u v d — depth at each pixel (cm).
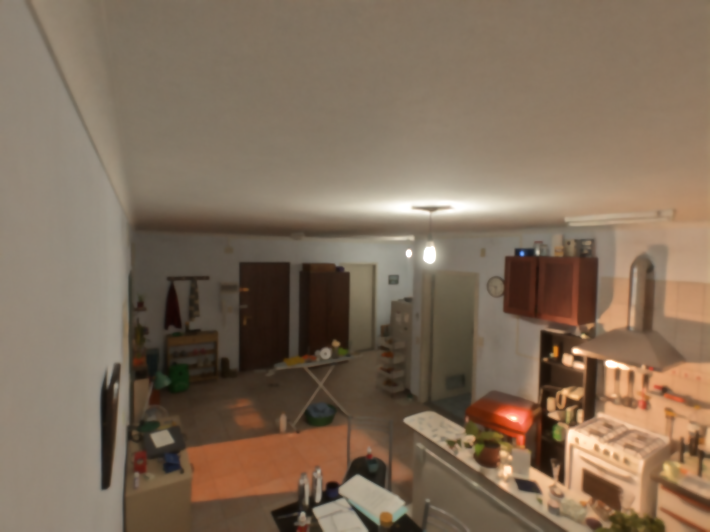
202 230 536.2
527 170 118.4
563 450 336.3
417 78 57.2
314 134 85.6
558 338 359.7
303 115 73.7
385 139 88.4
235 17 42.9
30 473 33.7
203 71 56.1
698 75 54.7
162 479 206.2
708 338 265.0
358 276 806.8
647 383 297.1
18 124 31.0
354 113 72.1
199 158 110.1
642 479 250.9
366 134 84.9
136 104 69.5
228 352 651.2
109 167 109.8
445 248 493.4
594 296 327.6
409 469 372.8
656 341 278.0
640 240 300.8
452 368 559.9
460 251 470.3
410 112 71.1
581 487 285.6
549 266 334.6
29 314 33.7
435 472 266.6
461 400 550.3
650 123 74.8
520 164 110.7
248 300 666.4
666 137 83.3
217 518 300.4
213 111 72.4
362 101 66.3
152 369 555.7
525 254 364.1
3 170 27.5
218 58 52.2
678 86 58.4
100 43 47.8
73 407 55.1
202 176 137.3
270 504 318.0
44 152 39.3
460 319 563.3
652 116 71.0
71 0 38.7
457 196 174.9
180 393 558.3
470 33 45.3
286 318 707.9
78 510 58.8
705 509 211.2
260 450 403.4
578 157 101.6
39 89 37.5
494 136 84.7
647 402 297.2
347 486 232.8
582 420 321.6
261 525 293.6
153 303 584.2
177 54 51.4
